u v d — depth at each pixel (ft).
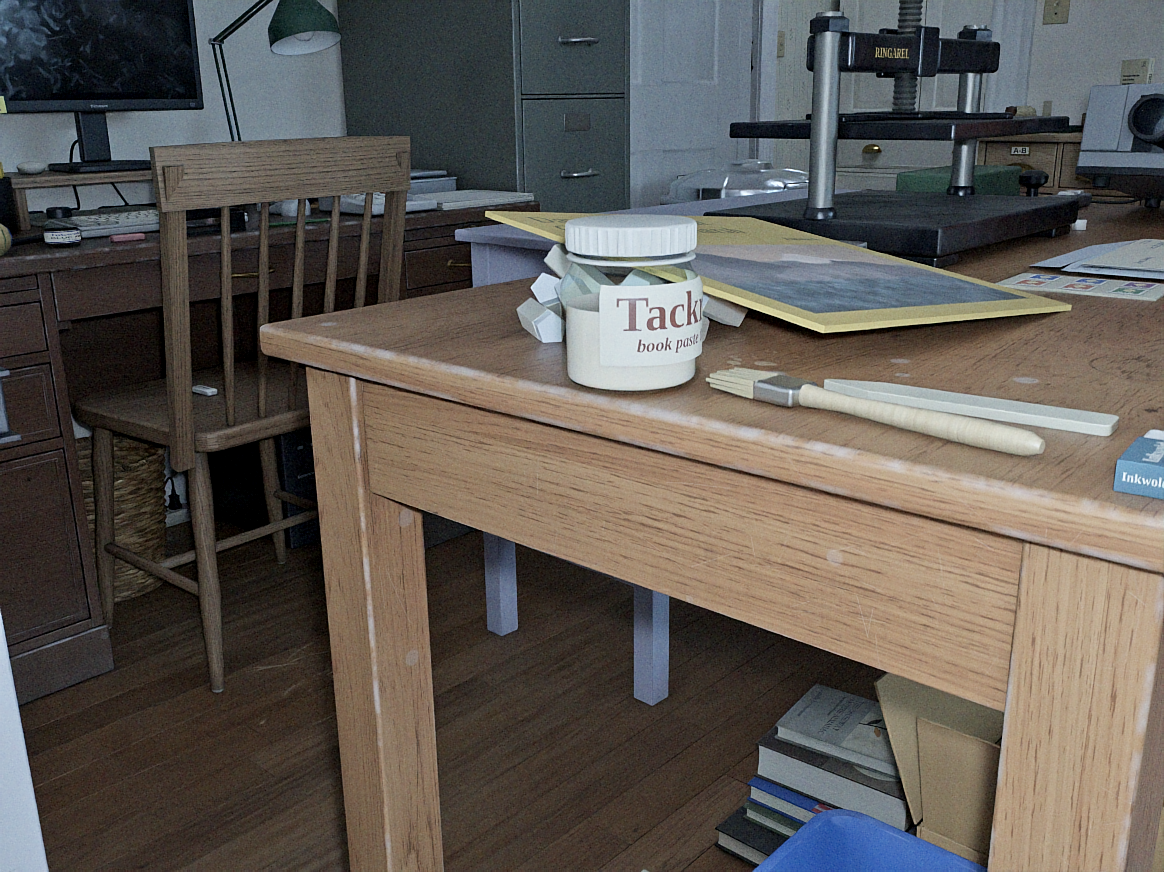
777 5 16.867
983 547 1.673
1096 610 1.552
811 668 6.358
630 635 6.787
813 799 4.741
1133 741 1.559
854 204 4.063
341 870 4.743
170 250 5.314
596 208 9.098
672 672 6.340
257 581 7.644
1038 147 9.235
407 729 2.990
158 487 7.406
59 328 5.950
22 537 5.946
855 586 1.843
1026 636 1.631
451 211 7.623
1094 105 4.405
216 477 8.630
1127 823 1.596
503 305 2.907
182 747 5.676
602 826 5.004
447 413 2.461
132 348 8.414
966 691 1.748
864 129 3.524
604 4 8.722
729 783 5.304
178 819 5.102
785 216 3.691
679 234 1.943
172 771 5.473
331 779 5.387
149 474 7.254
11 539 5.905
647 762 5.483
